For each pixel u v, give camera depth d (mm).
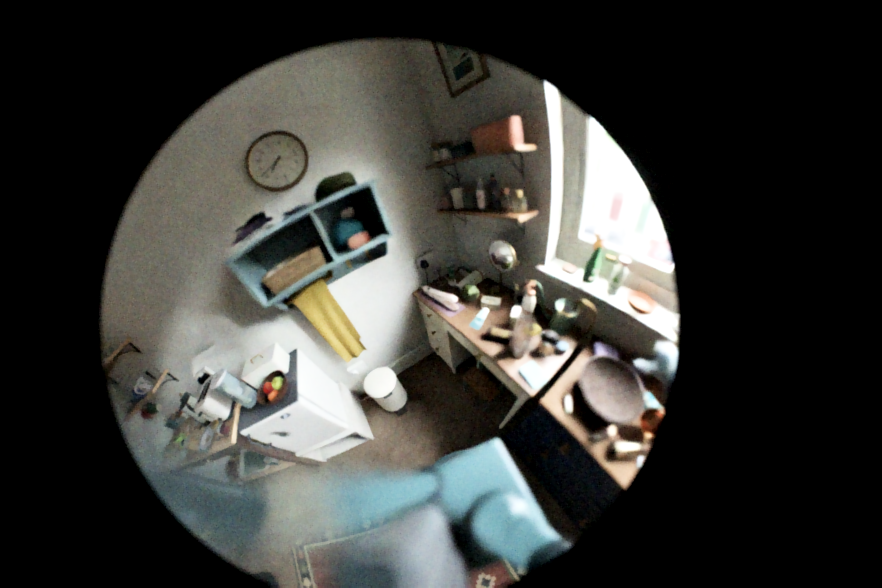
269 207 634
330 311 944
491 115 390
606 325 450
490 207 685
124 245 331
